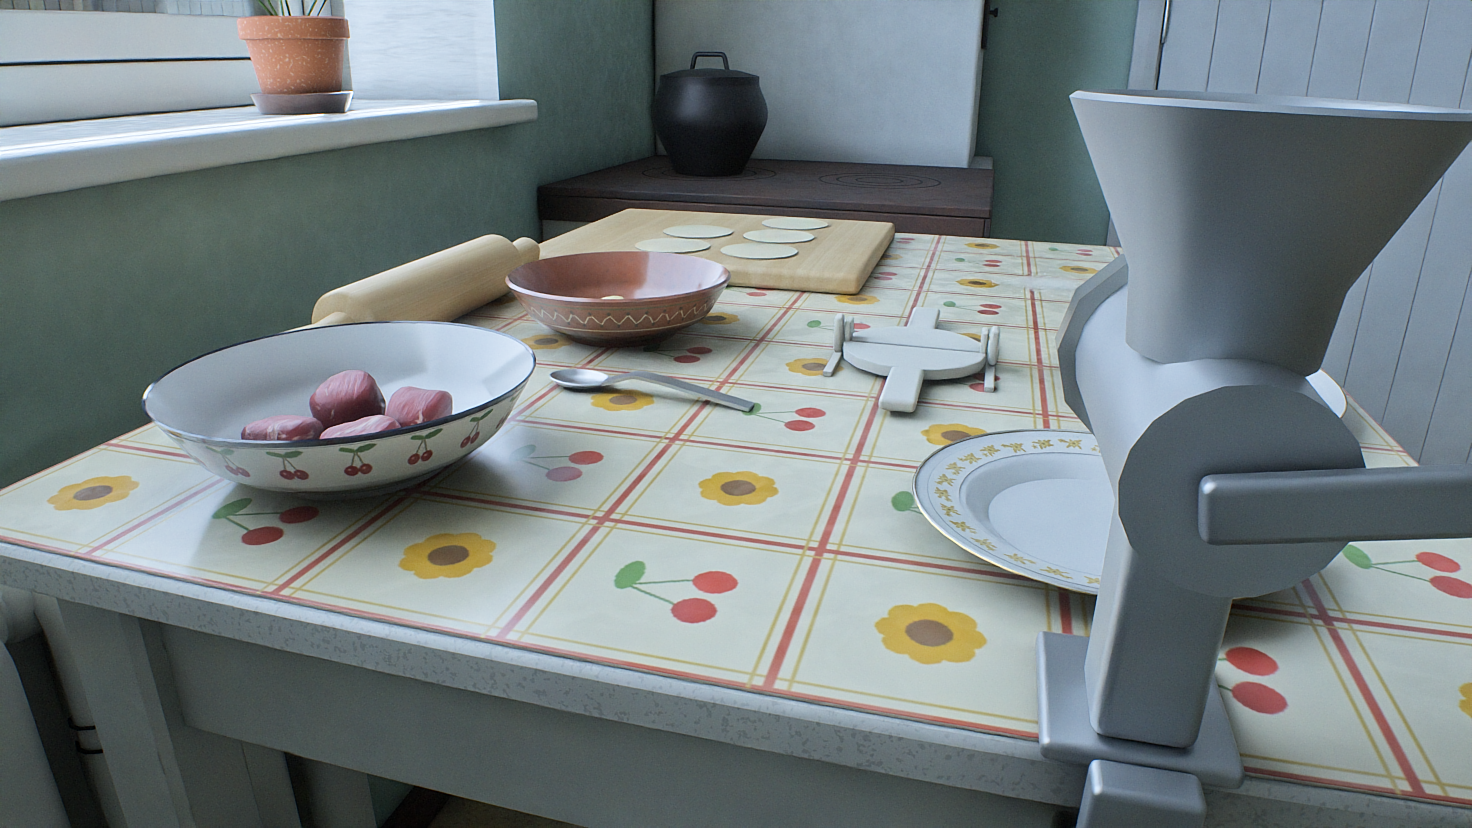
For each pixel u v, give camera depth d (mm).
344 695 432
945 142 1666
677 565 393
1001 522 421
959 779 301
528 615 356
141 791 481
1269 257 201
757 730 316
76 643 452
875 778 365
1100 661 277
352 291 623
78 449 688
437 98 1258
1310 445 201
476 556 398
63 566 390
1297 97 249
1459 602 366
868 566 394
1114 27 1878
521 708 403
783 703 312
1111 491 452
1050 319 773
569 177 1468
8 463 633
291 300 898
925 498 418
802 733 311
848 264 872
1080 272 949
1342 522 194
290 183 879
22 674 586
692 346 689
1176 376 219
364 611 357
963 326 749
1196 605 257
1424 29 1728
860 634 347
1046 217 2041
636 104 1705
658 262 778
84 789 634
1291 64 1813
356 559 394
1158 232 215
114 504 437
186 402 469
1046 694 302
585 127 1505
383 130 945
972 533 391
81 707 565
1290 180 188
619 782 403
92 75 920
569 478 473
